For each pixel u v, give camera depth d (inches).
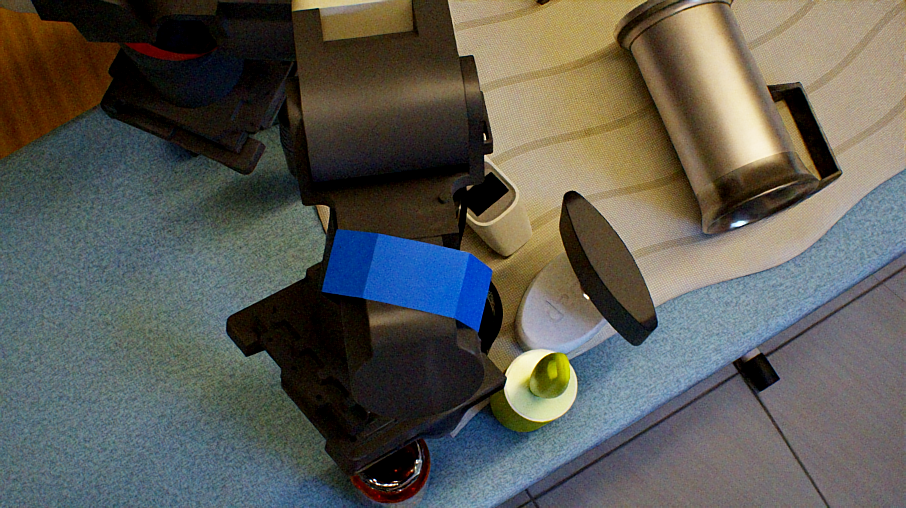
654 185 42.00
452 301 25.23
